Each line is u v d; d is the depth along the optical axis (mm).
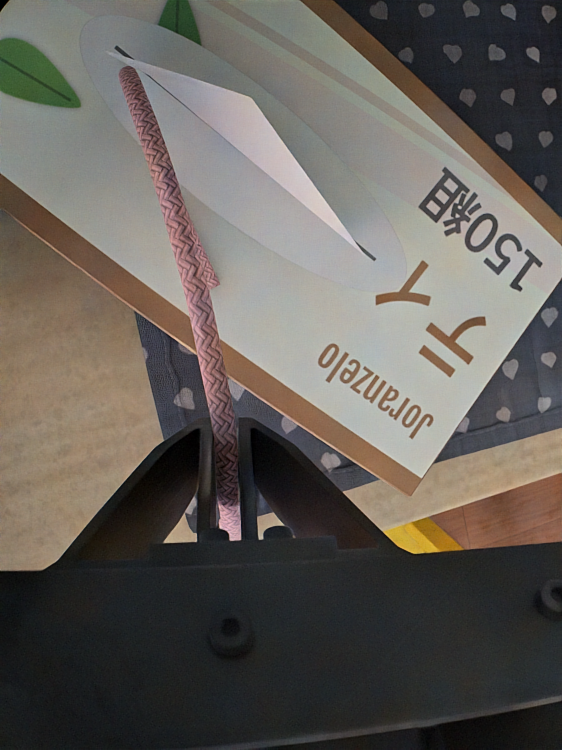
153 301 190
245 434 122
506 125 287
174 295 193
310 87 199
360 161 214
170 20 169
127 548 107
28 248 199
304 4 190
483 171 238
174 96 174
